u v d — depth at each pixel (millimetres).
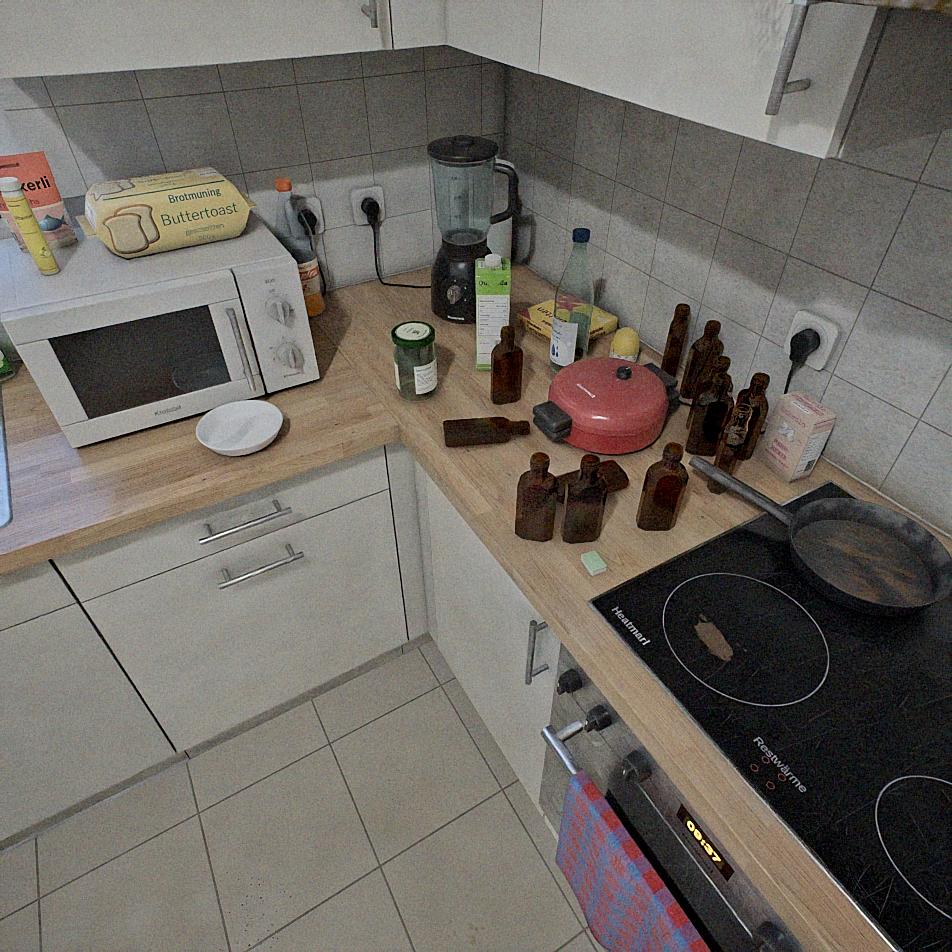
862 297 1012
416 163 1604
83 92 1220
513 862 1507
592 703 940
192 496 1110
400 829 1560
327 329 1524
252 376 1215
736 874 756
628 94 832
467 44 1101
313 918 1431
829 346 1074
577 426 1141
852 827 704
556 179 1553
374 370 1391
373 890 1468
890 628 891
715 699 812
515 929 1413
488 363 1376
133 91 1254
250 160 1417
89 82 1216
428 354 1440
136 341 1124
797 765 752
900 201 924
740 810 720
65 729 1324
